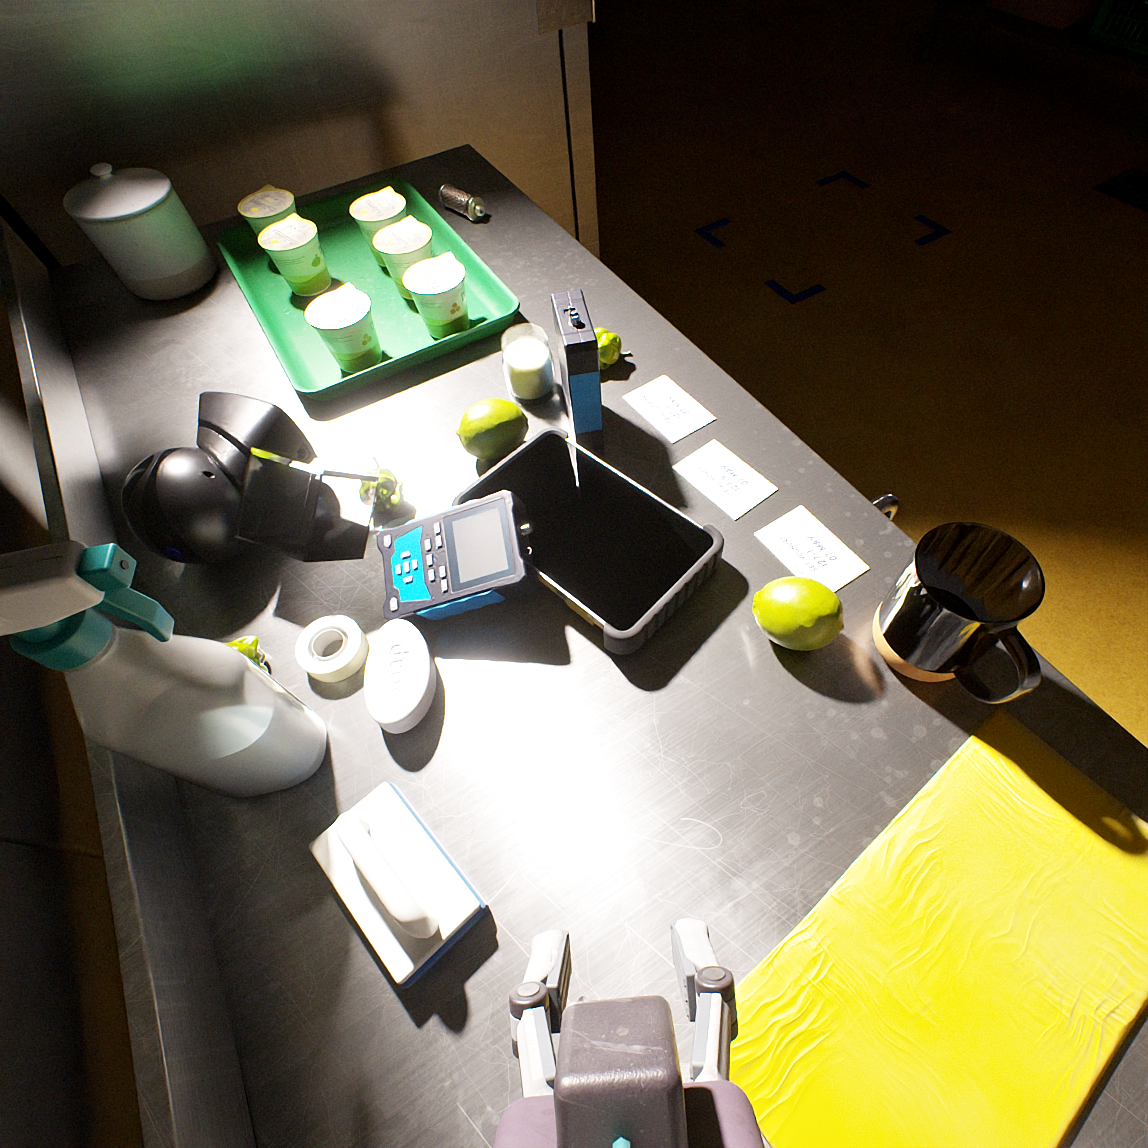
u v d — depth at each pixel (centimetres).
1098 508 169.3
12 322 69.5
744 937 41.4
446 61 107.6
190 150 98.7
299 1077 38.5
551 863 44.4
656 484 62.6
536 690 51.5
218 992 40.4
